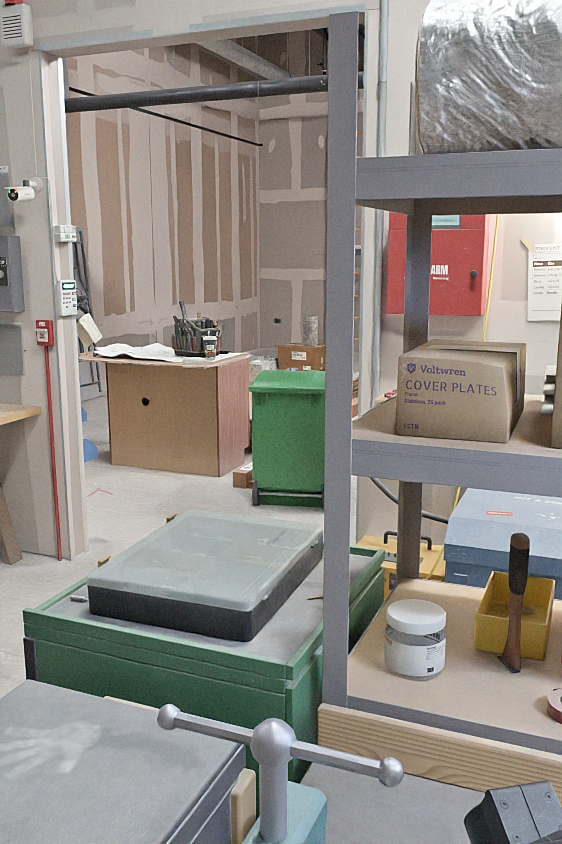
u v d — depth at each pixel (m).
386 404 1.306
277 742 0.577
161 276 10.055
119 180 9.052
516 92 0.953
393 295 3.043
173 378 5.555
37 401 3.939
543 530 2.448
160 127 9.755
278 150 12.303
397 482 3.301
